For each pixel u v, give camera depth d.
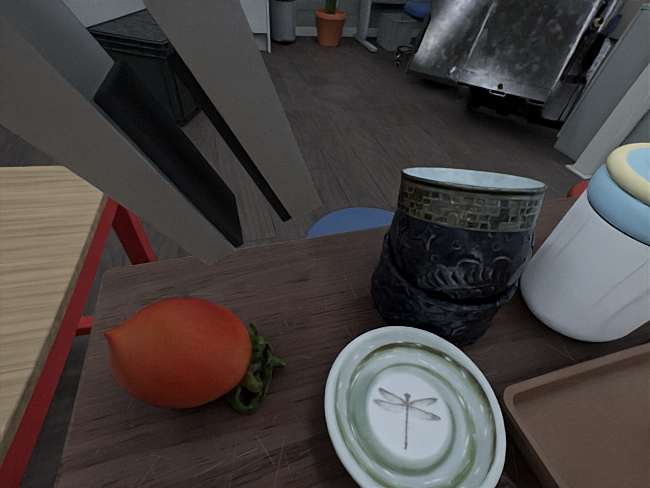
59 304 0.397
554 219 0.347
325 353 0.221
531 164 1.944
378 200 1.572
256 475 0.171
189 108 1.954
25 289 0.407
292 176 0.057
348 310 0.246
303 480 0.171
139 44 1.620
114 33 1.641
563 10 1.793
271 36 3.220
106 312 0.228
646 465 0.188
